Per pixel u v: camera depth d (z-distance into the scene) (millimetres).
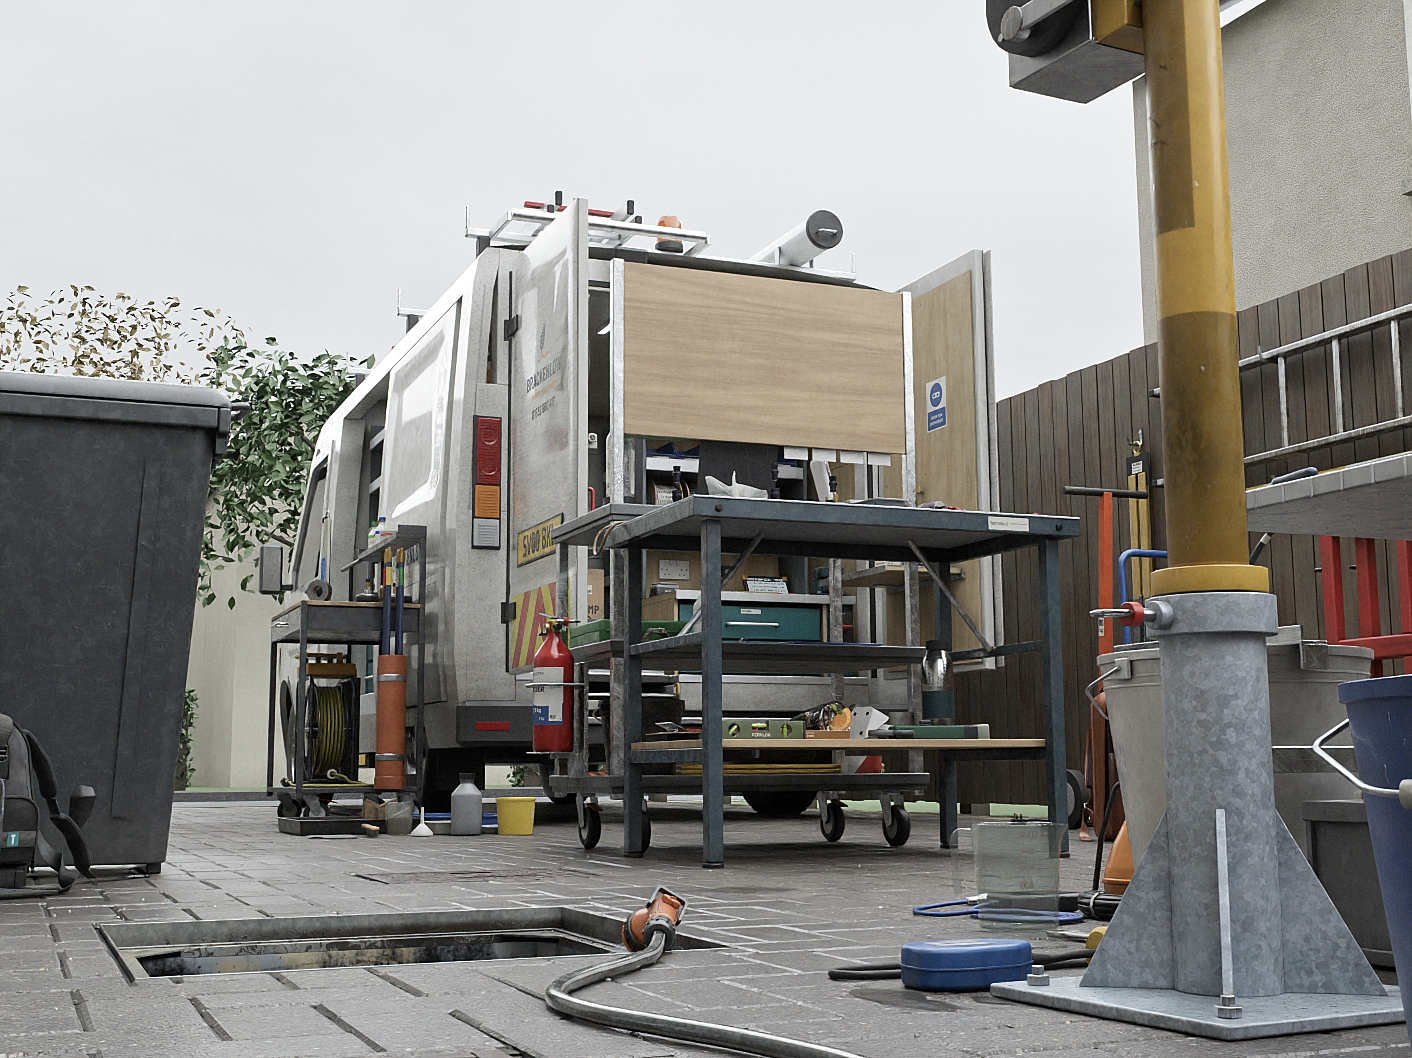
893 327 4700
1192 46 1572
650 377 4395
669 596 6896
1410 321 5199
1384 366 5290
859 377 4637
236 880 3309
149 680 3509
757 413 4501
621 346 4371
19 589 3425
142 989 1649
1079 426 6795
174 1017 1457
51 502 3459
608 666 4611
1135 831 2115
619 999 1545
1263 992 1443
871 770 4518
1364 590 4768
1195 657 1489
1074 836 5120
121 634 3494
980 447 6304
